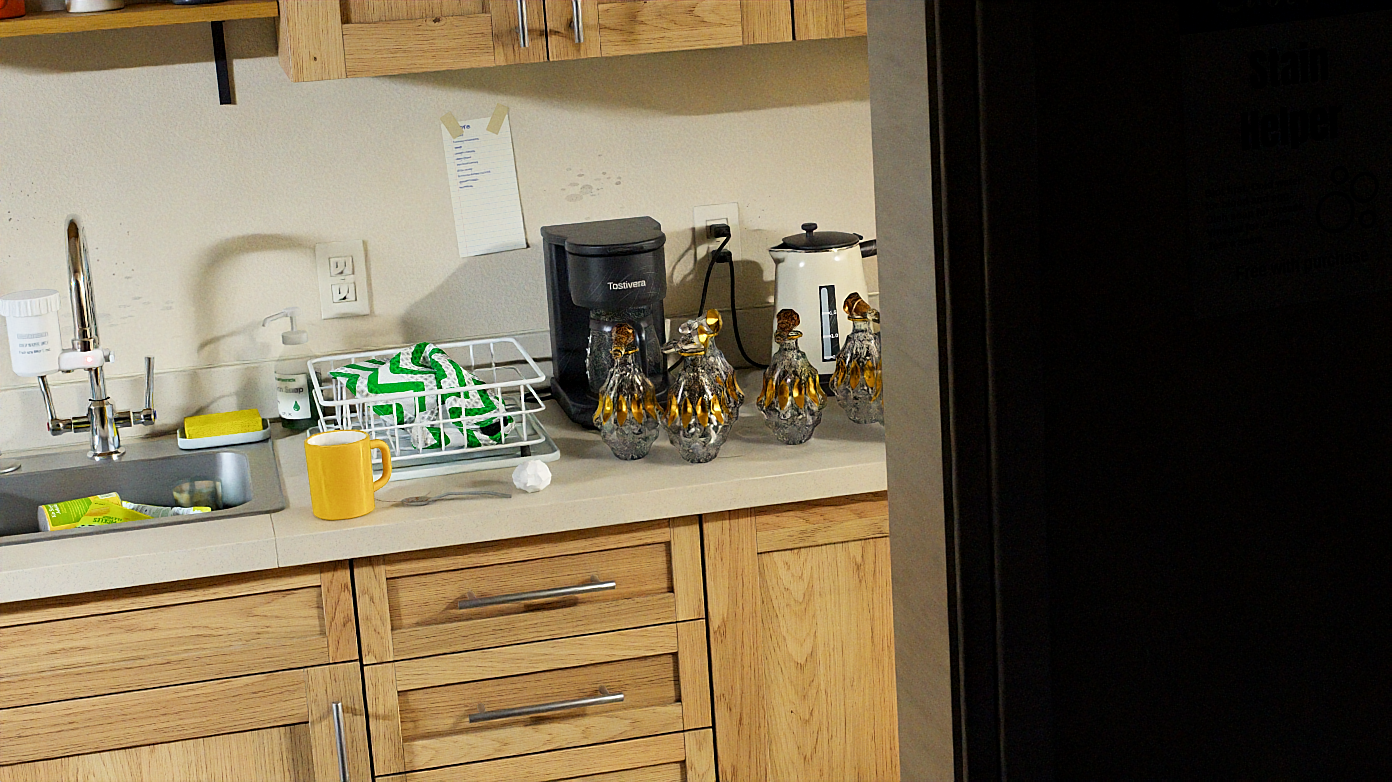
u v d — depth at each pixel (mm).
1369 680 1468
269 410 3329
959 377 1347
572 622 2909
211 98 3232
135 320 3274
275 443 3210
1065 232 1352
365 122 3289
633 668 2951
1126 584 1412
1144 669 1428
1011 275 1333
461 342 3255
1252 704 1451
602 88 3359
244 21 3219
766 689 3001
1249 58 1354
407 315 3364
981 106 1308
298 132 3270
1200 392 1395
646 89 3375
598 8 3009
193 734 2825
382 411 3083
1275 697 1454
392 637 2858
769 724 3013
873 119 1422
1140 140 1350
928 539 1409
